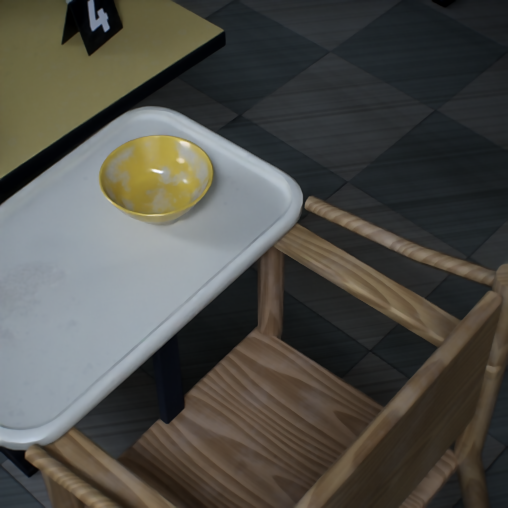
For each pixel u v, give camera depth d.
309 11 2.701
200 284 1.138
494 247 2.180
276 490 1.202
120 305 1.121
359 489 0.931
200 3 2.727
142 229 1.190
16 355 1.079
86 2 1.371
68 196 1.224
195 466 1.224
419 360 1.999
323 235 2.204
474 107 2.460
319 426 1.257
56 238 1.183
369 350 2.017
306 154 2.361
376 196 2.275
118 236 1.184
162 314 1.113
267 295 1.290
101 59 1.391
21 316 1.112
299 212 1.199
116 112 1.347
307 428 1.256
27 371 1.066
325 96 2.486
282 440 1.245
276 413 1.270
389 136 2.397
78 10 1.363
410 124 2.422
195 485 1.207
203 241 1.178
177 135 1.289
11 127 1.307
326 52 2.592
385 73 2.540
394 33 2.641
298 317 2.068
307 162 2.343
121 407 1.936
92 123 1.323
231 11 2.703
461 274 1.099
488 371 1.087
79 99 1.339
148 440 1.246
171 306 1.119
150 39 1.417
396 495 1.047
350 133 2.404
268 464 1.225
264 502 1.193
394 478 1.008
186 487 1.206
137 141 1.218
